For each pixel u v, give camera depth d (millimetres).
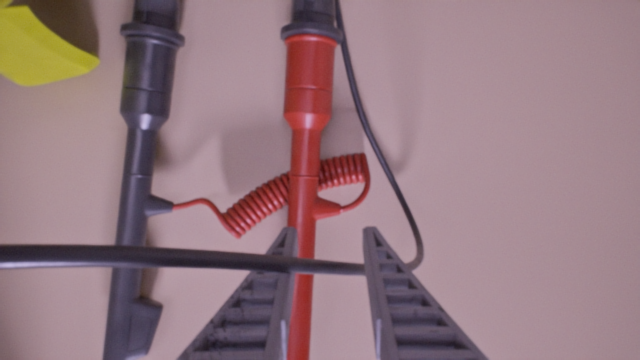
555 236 342
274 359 110
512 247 342
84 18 336
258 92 338
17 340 339
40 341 339
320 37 297
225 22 337
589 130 341
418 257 261
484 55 340
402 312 125
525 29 340
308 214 300
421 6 339
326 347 341
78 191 338
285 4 337
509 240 342
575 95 341
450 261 342
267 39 338
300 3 299
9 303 338
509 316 343
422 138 340
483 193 341
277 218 340
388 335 116
